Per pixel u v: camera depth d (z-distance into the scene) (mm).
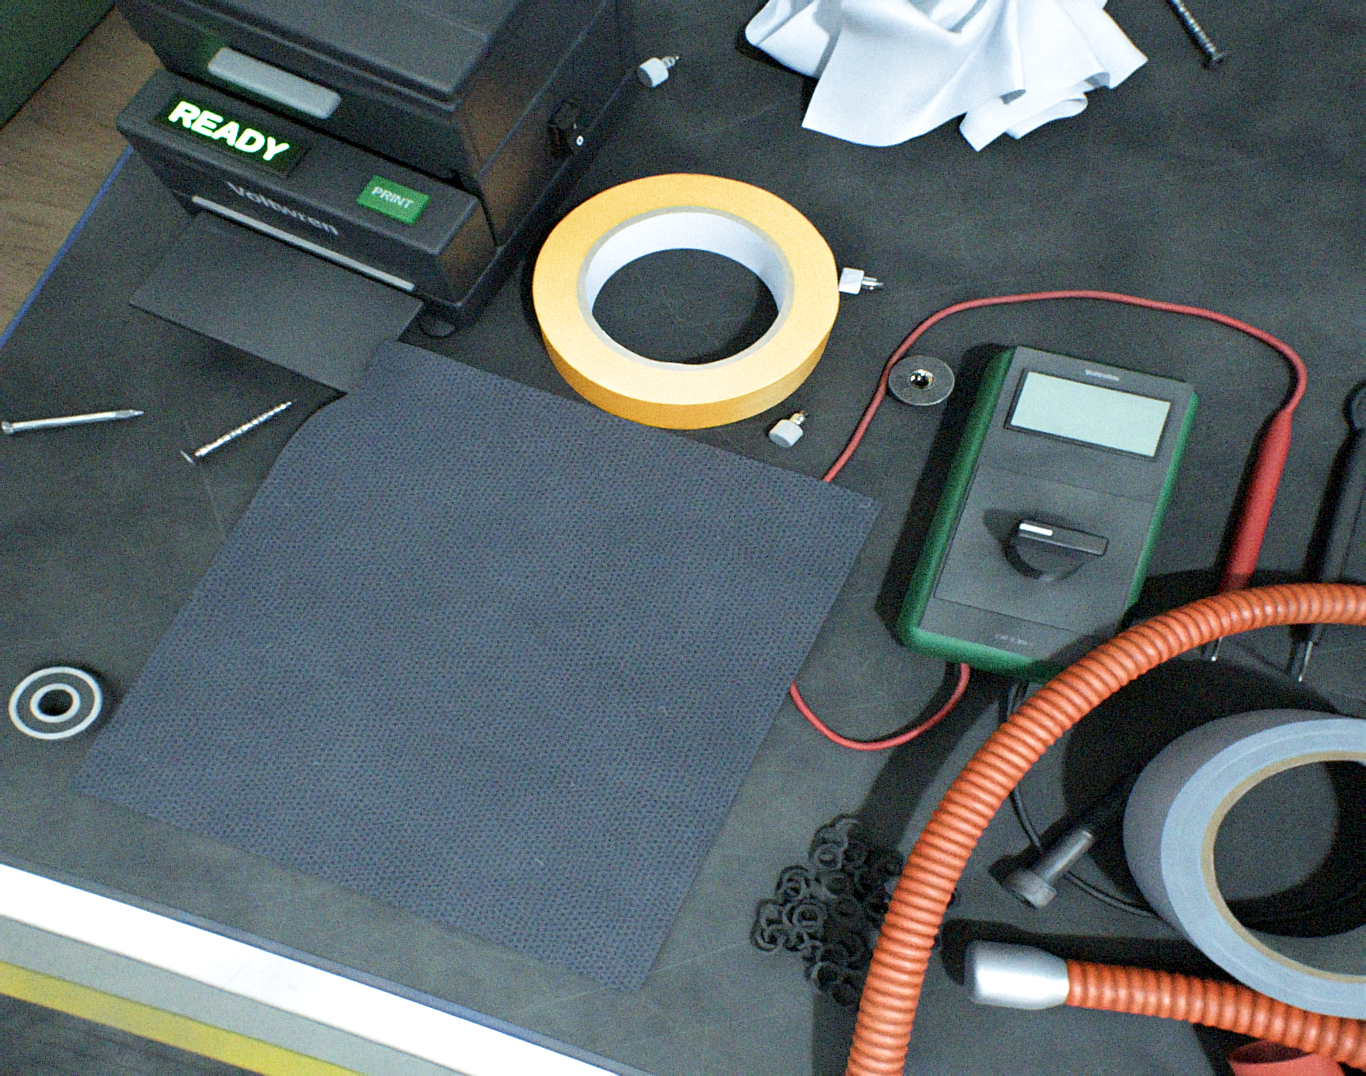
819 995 444
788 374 475
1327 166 529
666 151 534
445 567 485
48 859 458
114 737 468
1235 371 506
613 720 468
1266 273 517
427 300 489
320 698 471
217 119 450
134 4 419
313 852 457
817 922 447
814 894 453
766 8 533
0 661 477
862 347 510
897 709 470
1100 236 522
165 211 527
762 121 537
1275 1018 408
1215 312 512
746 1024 442
